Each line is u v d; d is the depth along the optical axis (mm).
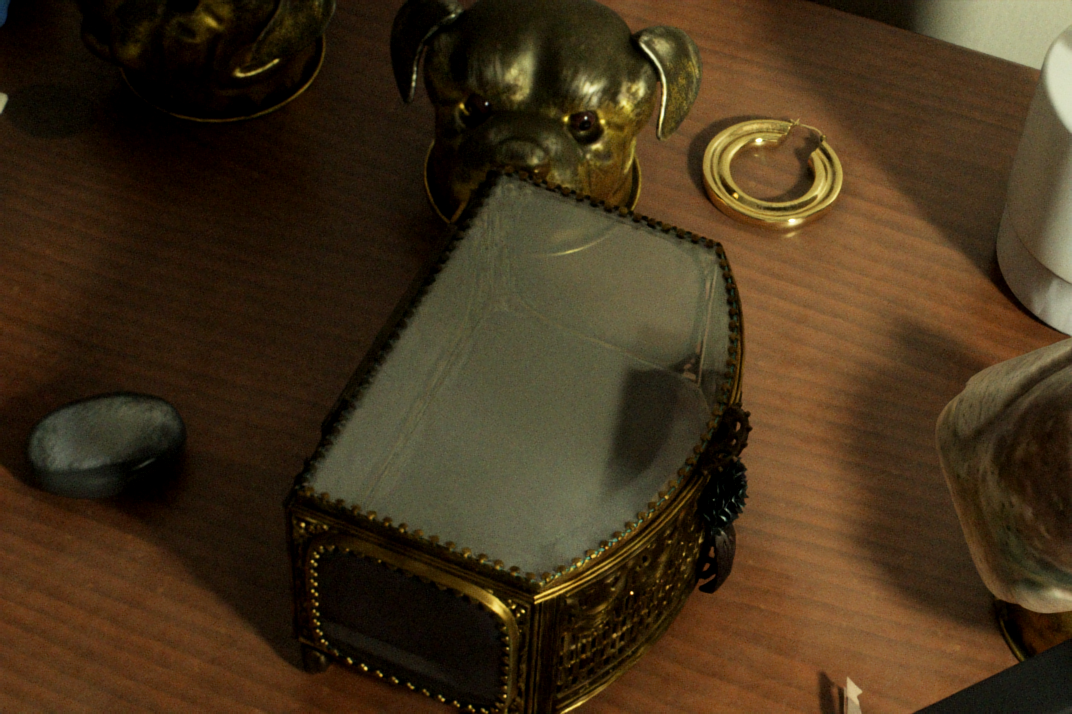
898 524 813
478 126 818
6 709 709
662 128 848
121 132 856
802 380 843
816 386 842
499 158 805
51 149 845
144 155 851
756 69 931
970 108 938
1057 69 827
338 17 909
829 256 879
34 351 791
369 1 917
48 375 786
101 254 821
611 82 828
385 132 878
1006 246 875
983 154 924
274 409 795
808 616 784
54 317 801
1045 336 874
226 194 847
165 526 759
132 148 852
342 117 879
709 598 781
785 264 873
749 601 784
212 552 757
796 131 914
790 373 843
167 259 825
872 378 849
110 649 729
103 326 802
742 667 768
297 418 794
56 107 858
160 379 794
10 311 799
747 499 808
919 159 917
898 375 851
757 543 798
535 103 823
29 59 869
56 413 757
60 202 831
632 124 840
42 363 788
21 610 731
